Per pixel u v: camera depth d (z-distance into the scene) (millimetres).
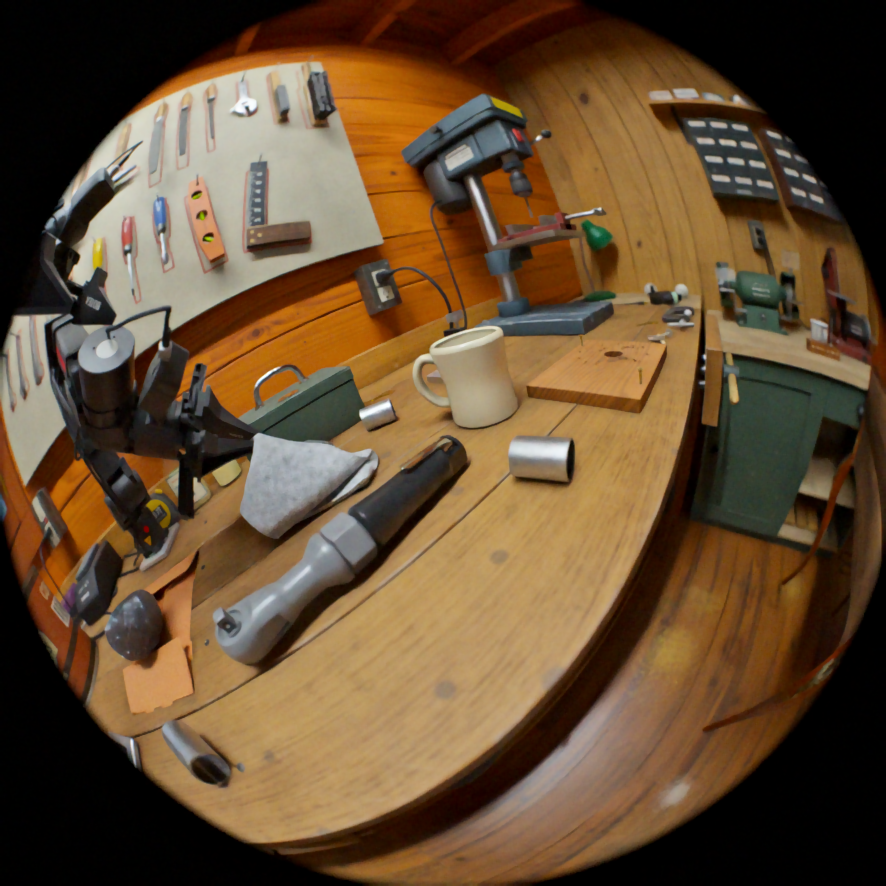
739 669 338
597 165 782
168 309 110
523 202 901
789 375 395
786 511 500
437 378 496
